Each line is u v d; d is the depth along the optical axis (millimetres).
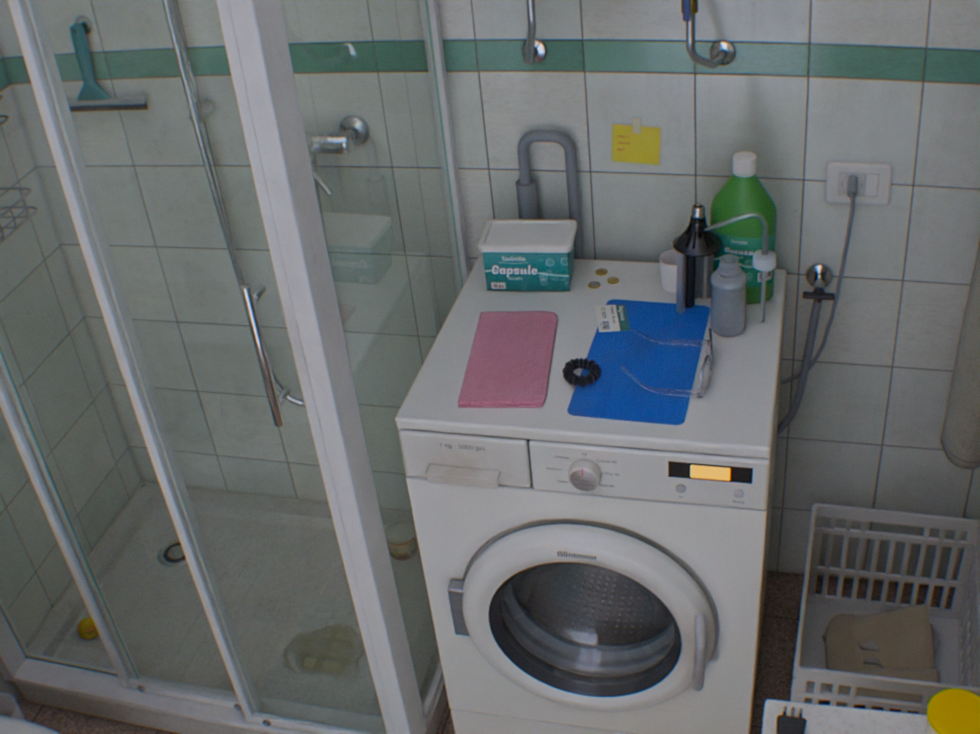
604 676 2101
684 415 1765
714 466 1728
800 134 2007
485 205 2252
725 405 1781
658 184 2135
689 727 2118
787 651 2445
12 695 2485
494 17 2015
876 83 1916
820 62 1920
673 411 1775
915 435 2324
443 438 1827
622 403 1803
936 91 1896
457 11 2025
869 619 2413
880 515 2344
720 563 1849
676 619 1892
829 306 2198
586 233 2235
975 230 2028
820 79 1938
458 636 2116
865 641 2384
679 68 1990
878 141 1977
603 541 1838
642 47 1984
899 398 2282
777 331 1934
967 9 1800
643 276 2118
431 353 1971
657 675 2003
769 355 1879
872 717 1290
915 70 1884
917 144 1963
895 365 2239
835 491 2461
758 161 2058
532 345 1945
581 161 2145
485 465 1839
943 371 2219
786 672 2399
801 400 2343
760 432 1719
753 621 1910
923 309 2150
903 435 2331
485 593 1957
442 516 1937
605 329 1976
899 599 2468
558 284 2086
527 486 1845
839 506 2367
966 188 1987
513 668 2065
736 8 1901
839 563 2580
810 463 2432
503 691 2183
